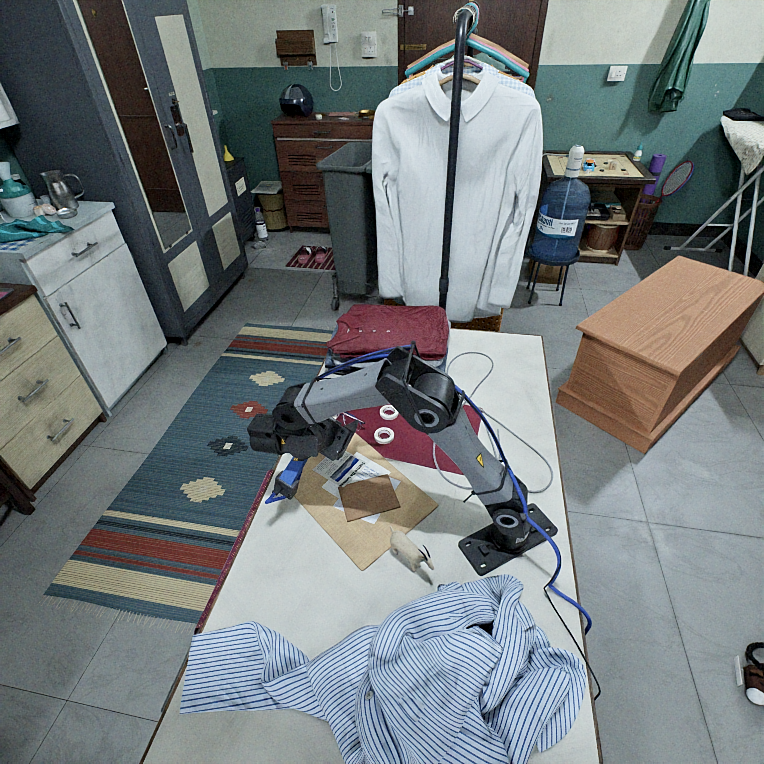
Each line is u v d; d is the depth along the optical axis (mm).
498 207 1362
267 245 3743
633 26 2927
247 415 2224
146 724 1289
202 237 2677
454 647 623
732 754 1205
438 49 1584
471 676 596
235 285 3238
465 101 1212
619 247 3261
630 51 3008
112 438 2136
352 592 818
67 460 2040
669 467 1924
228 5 3246
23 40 1749
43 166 2074
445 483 994
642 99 3160
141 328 2376
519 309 2898
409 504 951
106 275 2109
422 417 691
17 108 1923
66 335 1930
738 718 1264
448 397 688
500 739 594
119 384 2260
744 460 1941
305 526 923
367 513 933
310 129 3348
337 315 2901
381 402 698
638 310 2021
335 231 2636
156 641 1455
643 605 1500
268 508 957
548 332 2697
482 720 590
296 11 3197
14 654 1437
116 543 1717
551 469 1009
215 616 793
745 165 2514
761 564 1595
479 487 770
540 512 921
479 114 1226
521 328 2736
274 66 3437
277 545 892
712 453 1975
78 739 1267
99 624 1499
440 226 1457
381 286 1620
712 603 1499
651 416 1895
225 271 2978
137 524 1777
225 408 2265
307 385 786
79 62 1763
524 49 3100
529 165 1274
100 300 2089
